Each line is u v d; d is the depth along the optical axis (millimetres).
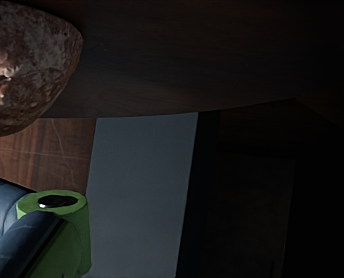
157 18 391
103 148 3018
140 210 2949
